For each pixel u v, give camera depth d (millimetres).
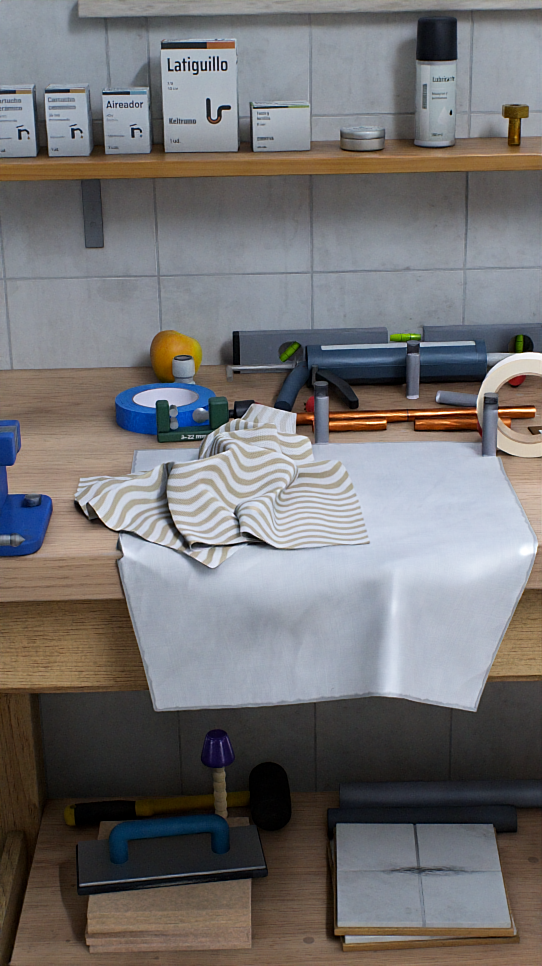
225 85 1789
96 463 1647
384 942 1846
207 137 1812
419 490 1551
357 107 1882
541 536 1437
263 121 1801
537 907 1921
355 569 1381
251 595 1403
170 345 1869
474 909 1862
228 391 1883
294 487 1561
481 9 1810
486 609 1419
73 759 2214
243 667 1433
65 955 1848
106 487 1516
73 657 1520
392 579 1365
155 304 1968
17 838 2111
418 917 1849
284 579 1398
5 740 2078
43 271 1949
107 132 1808
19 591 1430
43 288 1957
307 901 1940
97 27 1841
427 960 1828
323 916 1911
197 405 1748
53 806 2156
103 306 1967
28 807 2117
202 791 2238
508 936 1852
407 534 1443
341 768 2229
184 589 1417
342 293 1968
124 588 1427
